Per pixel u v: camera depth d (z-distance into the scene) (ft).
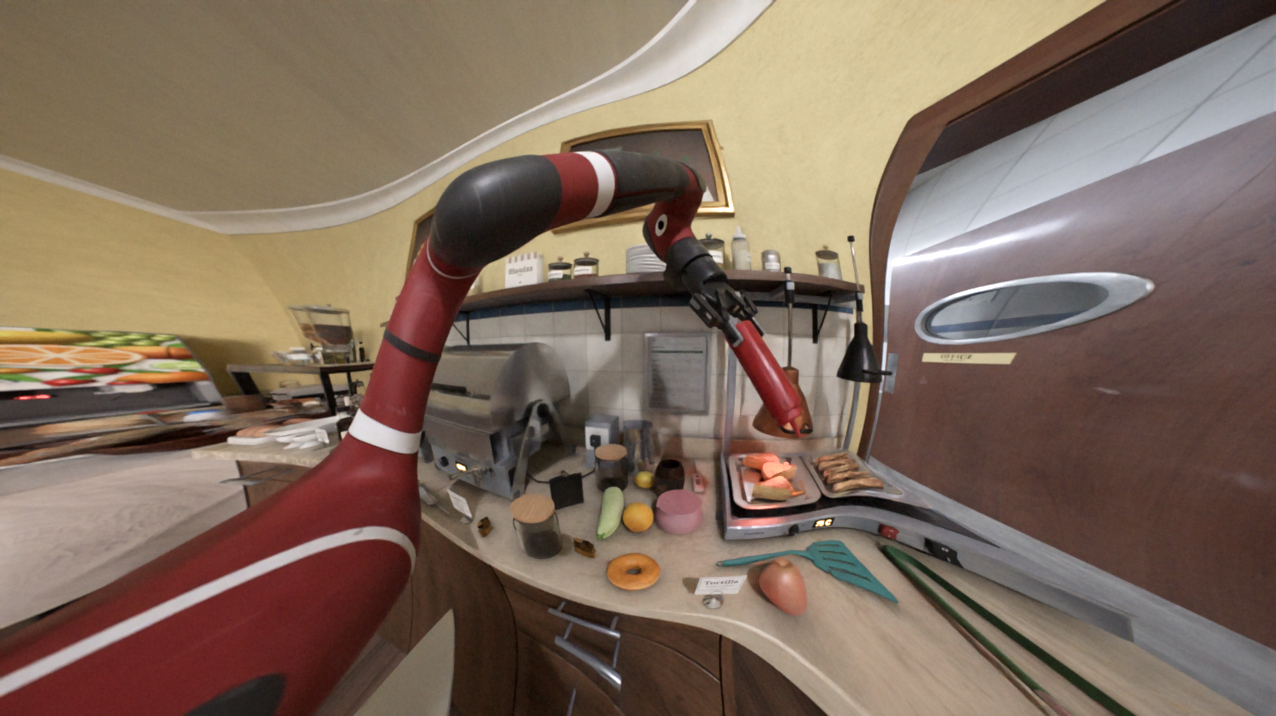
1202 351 2.774
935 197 4.505
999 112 2.018
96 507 3.389
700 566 1.376
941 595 1.065
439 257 0.674
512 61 2.549
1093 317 2.986
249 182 5.046
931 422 3.737
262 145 4.171
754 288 2.469
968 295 3.514
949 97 1.952
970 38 1.960
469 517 1.738
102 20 3.436
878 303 2.195
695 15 2.281
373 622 0.476
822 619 0.894
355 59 2.861
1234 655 2.937
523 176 0.543
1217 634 2.942
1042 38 1.910
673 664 1.136
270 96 3.475
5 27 3.860
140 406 6.152
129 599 0.461
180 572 0.480
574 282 2.530
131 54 3.632
